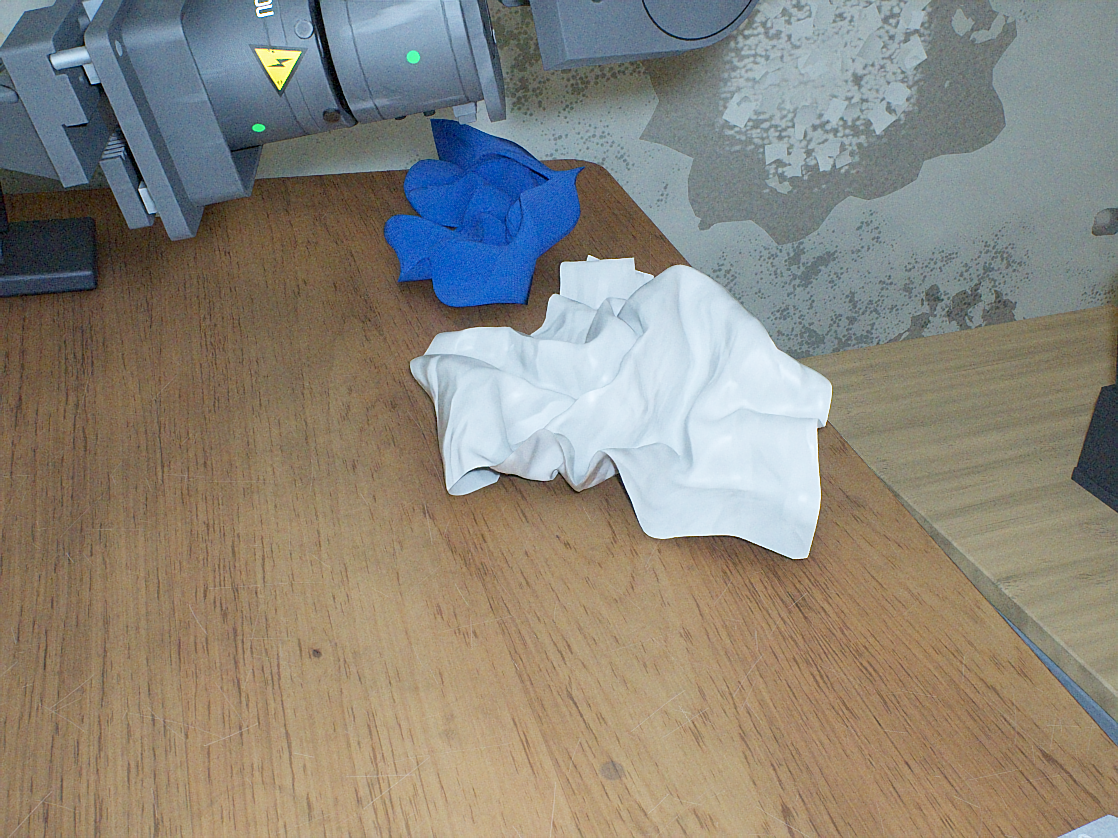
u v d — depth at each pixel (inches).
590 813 19.70
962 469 32.62
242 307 33.07
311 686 21.72
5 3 36.94
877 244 50.00
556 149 44.09
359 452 27.71
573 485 25.14
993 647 23.31
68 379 29.72
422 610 23.47
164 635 22.62
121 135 16.84
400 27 15.92
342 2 15.91
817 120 46.37
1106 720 26.46
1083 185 51.38
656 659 22.64
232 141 16.95
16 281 32.69
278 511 25.81
